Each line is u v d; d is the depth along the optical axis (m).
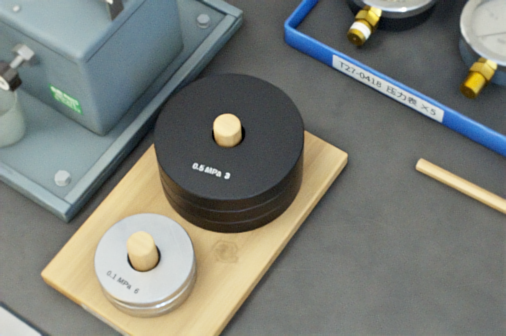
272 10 1.111
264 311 0.926
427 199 0.981
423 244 0.956
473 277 0.936
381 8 1.040
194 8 1.099
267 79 1.063
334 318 0.920
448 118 1.008
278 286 0.939
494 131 0.983
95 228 0.957
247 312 0.926
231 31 1.085
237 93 0.951
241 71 1.069
